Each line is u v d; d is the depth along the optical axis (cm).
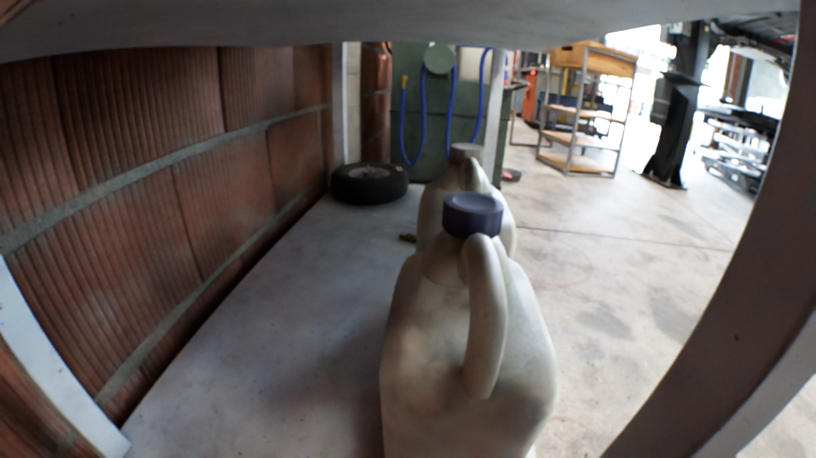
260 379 42.4
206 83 49.0
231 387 40.4
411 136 140.5
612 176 234.7
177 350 48.4
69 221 27.2
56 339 25.2
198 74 46.4
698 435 8.7
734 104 600.1
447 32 37.0
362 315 56.5
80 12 10.2
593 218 160.7
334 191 100.3
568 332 86.3
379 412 39.8
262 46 48.3
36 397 21.0
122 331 36.4
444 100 131.6
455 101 131.5
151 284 42.6
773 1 6.4
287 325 52.8
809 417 48.0
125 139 34.5
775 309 6.6
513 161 254.4
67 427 24.5
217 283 60.4
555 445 56.6
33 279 22.4
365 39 47.6
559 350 80.3
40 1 6.8
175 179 46.4
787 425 48.5
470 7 21.9
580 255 125.3
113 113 31.5
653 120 232.4
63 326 26.4
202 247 55.0
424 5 22.3
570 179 222.3
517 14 22.4
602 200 187.6
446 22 29.7
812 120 5.1
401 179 101.1
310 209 95.6
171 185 45.4
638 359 76.1
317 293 61.1
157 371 43.1
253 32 31.9
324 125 108.9
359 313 56.9
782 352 6.1
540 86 408.2
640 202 191.8
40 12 7.8
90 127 28.3
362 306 58.6
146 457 28.3
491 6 20.8
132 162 36.6
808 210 5.6
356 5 22.4
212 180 55.9
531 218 155.1
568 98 323.8
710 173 333.2
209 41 33.5
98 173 31.0
